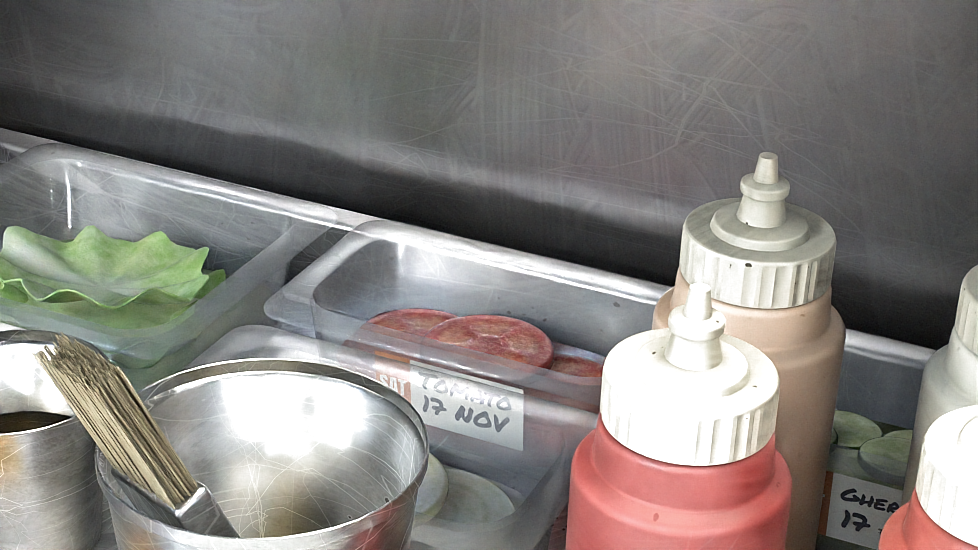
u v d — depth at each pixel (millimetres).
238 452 638
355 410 626
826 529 745
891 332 866
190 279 876
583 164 898
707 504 534
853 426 791
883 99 820
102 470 576
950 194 826
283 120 962
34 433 694
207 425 629
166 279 880
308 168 968
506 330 839
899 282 854
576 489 553
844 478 729
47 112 1027
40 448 701
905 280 852
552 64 882
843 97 828
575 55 875
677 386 529
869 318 868
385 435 619
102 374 521
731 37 838
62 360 533
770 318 615
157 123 997
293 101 954
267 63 951
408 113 928
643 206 893
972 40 793
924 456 514
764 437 539
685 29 846
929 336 859
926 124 817
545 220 920
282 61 947
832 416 647
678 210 886
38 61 1014
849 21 812
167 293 829
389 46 916
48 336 760
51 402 769
